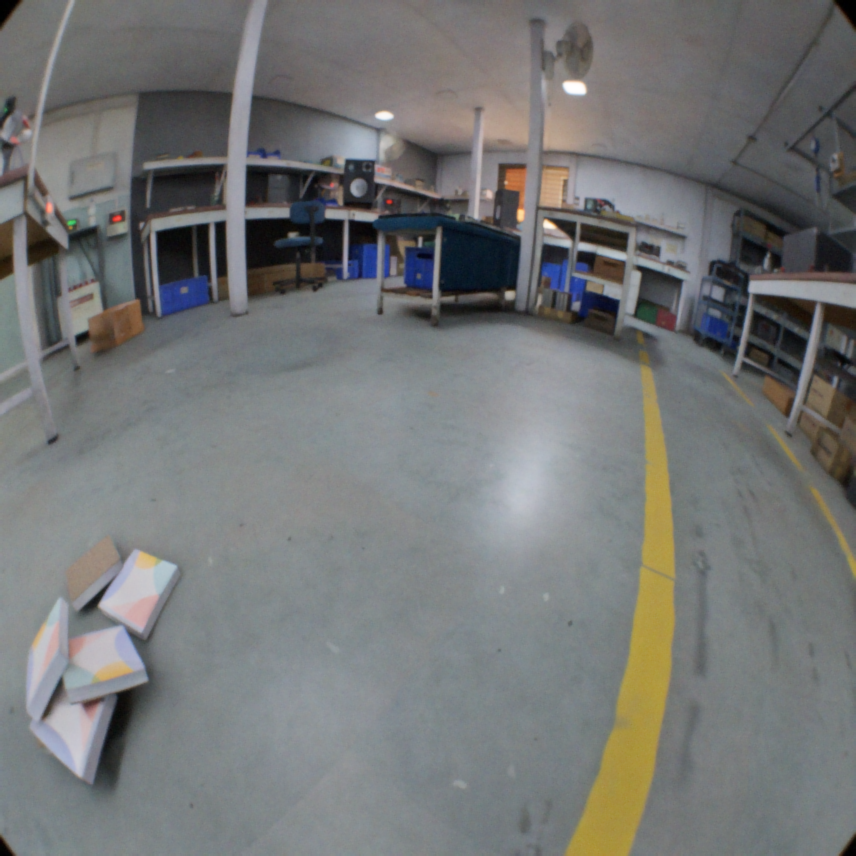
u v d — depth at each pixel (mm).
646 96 1749
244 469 544
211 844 99
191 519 419
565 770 194
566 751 210
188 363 1045
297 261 2739
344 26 1518
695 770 147
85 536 319
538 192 1969
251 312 1930
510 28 1479
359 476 561
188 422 669
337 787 182
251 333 1418
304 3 1121
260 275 2773
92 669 141
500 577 399
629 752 193
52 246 692
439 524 478
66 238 745
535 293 2231
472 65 2173
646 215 3643
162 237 2316
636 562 411
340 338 1335
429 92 2866
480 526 478
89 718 109
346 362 1069
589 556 427
